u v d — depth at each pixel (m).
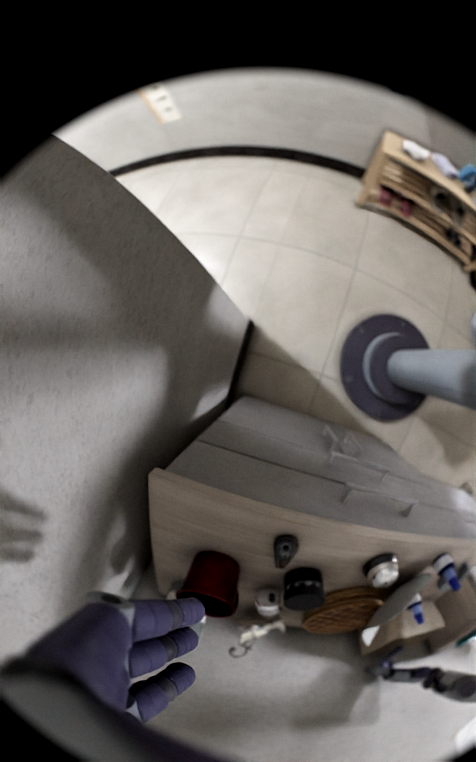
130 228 0.106
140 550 0.382
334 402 0.998
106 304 0.140
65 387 0.131
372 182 0.364
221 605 0.254
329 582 0.301
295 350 0.926
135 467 0.310
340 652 0.329
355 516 0.314
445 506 0.447
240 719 0.147
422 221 0.493
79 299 0.106
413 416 0.981
